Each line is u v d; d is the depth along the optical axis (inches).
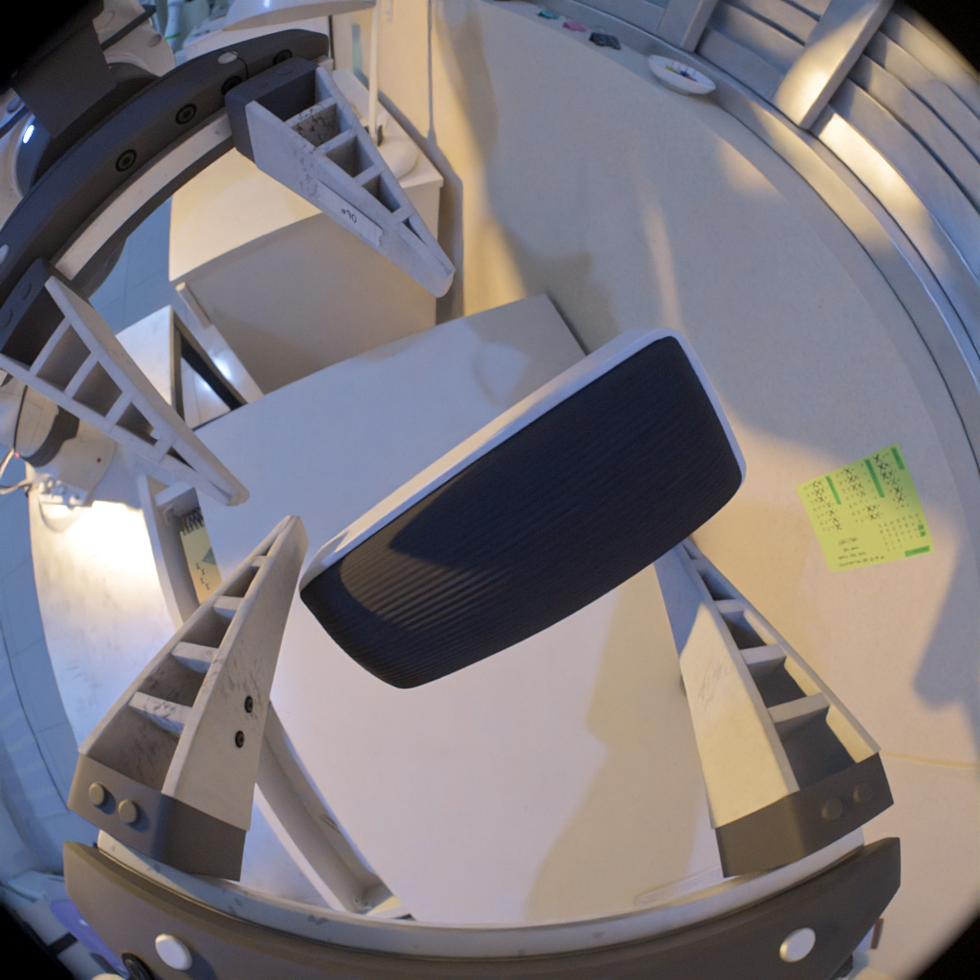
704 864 13.11
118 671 16.40
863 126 5.47
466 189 21.32
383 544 3.48
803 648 12.26
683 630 3.49
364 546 3.69
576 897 12.36
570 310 18.36
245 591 3.35
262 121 2.57
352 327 30.29
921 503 6.64
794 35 4.46
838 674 10.68
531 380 17.60
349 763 13.08
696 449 2.91
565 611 3.38
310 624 14.19
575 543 3.00
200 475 2.80
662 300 12.83
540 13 9.05
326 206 3.45
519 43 10.32
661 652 15.48
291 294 23.79
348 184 2.99
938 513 6.18
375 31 12.52
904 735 7.66
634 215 11.80
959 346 5.48
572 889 12.47
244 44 2.17
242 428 15.58
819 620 11.21
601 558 3.08
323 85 2.73
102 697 15.70
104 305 46.95
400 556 3.32
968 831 3.47
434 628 3.35
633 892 12.56
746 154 7.17
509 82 12.50
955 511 5.65
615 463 2.90
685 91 7.63
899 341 6.23
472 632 3.34
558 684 14.76
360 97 22.86
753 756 2.16
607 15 8.22
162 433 2.64
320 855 13.50
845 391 7.95
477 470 3.38
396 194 3.17
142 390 2.58
